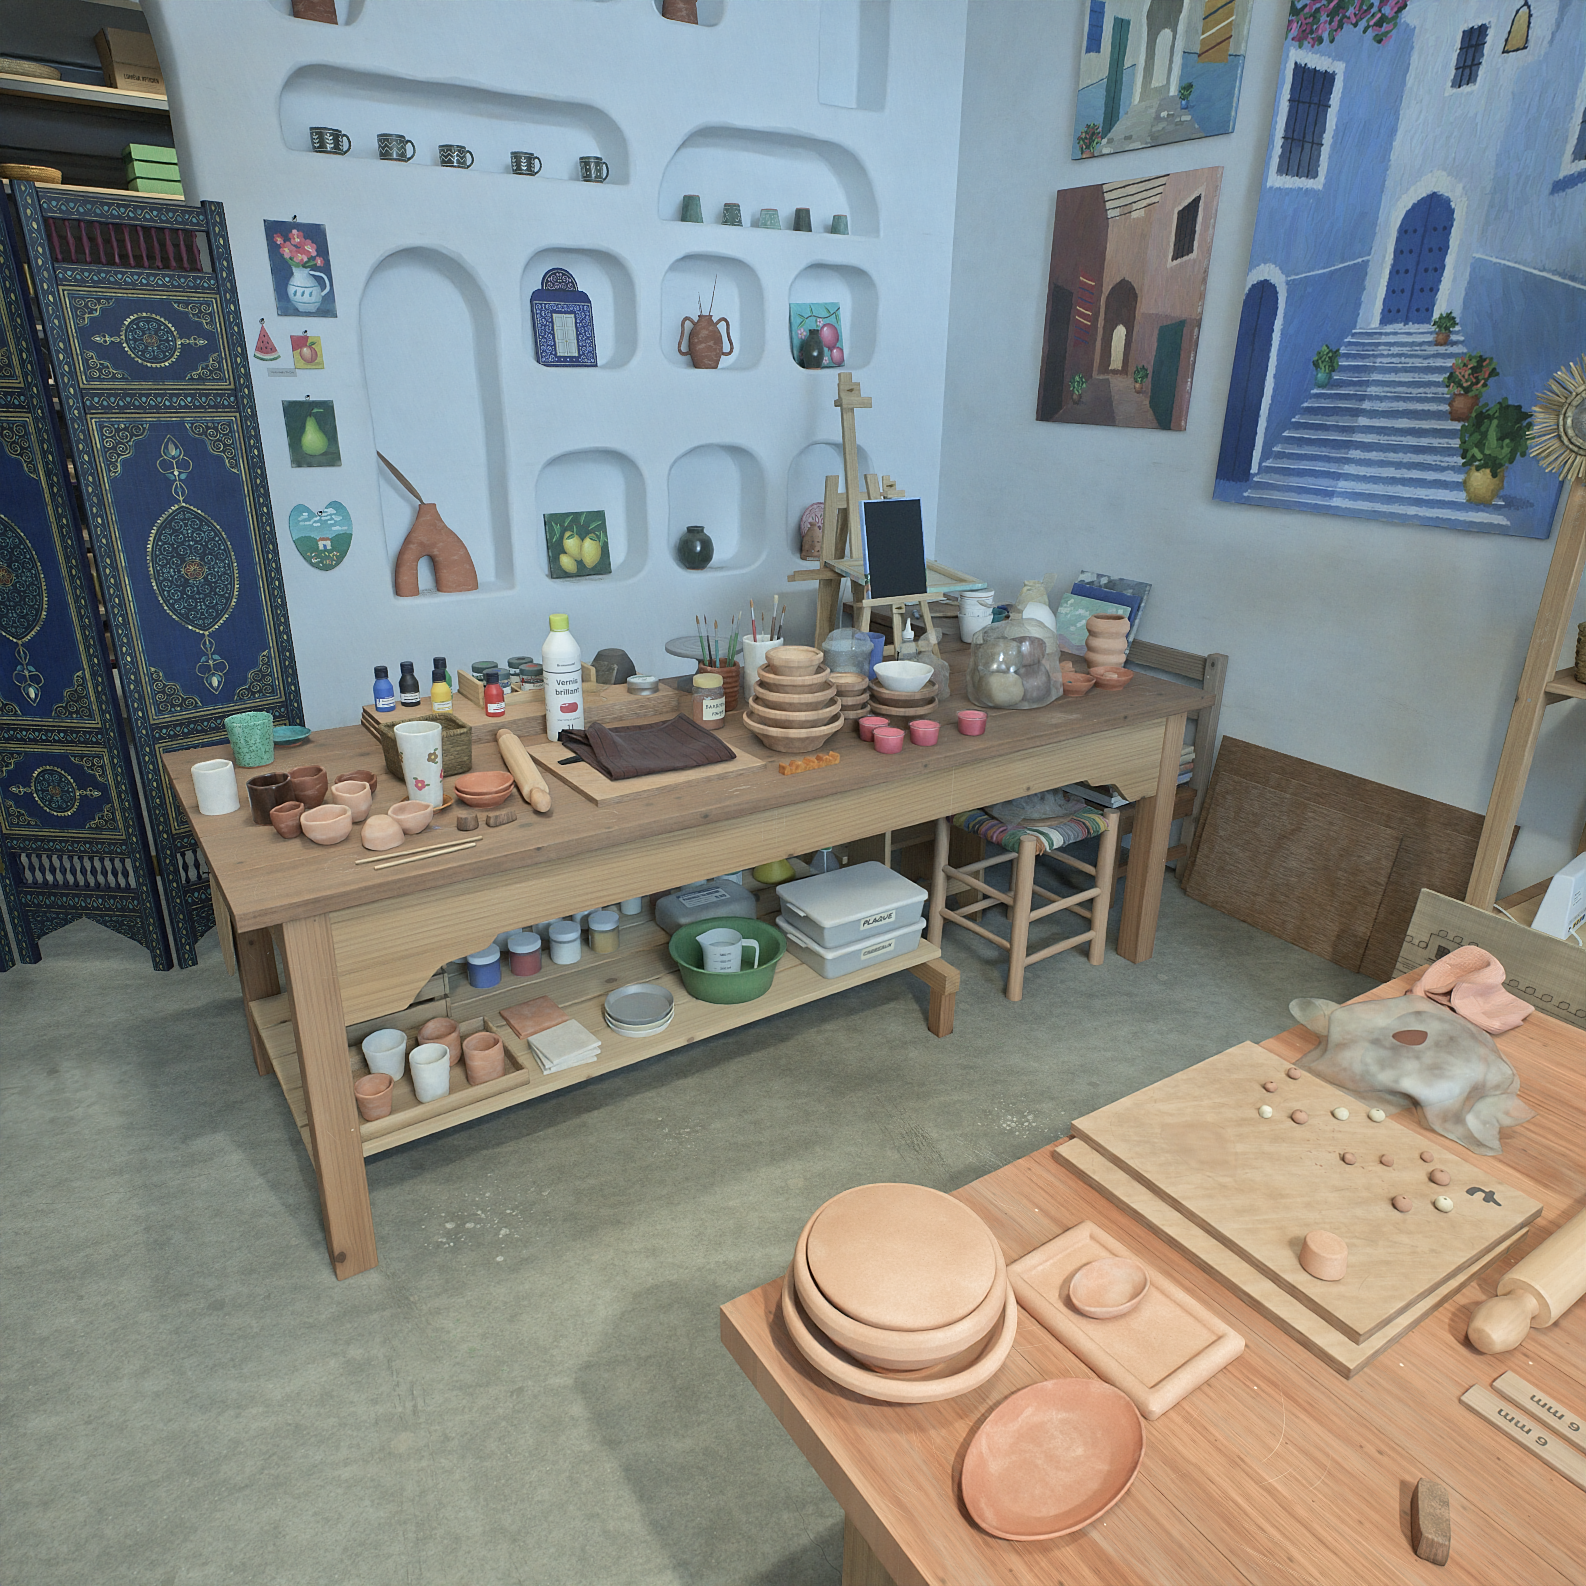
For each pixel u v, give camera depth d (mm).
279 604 2966
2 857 2965
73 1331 1949
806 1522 1642
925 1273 936
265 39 2787
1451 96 2639
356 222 3003
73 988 2963
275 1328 1952
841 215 3825
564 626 2413
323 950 1840
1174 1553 826
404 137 3046
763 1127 2458
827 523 3588
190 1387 1845
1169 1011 2918
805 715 2378
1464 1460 901
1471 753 2884
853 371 3976
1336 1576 815
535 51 3117
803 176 3833
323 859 1904
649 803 2158
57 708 2806
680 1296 2020
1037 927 3334
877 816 2440
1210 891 3472
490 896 1985
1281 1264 1047
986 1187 1175
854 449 3596
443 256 3184
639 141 3339
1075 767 2754
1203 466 3364
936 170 3914
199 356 2704
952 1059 2704
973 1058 2709
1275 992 3014
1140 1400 926
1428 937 2485
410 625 3391
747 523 4054
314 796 2090
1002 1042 2774
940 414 4237
